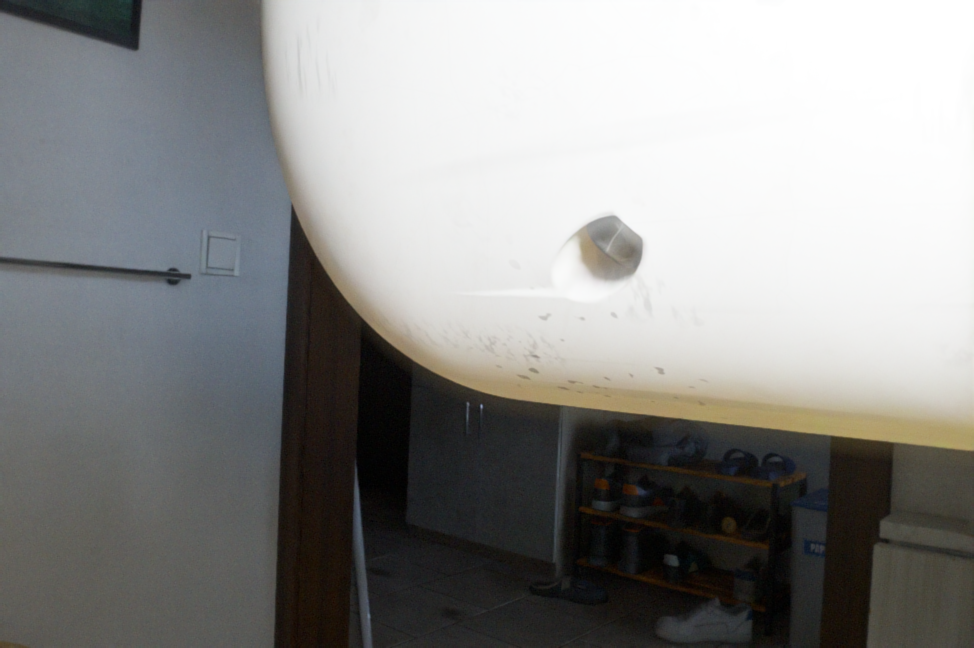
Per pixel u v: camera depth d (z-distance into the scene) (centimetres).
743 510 273.8
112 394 128.3
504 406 307.9
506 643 229.7
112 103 126.9
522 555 305.7
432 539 337.7
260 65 148.3
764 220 6.9
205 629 142.2
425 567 301.7
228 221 144.2
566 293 9.0
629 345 9.2
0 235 114.5
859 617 83.9
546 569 298.0
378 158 9.5
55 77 119.8
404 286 10.7
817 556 226.6
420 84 8.6
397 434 454.5
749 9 6.1
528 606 262.4
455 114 8.4
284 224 153.7
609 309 8.8
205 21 139.2
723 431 285.4
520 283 9.3
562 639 234.4
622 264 8.0
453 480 324.2
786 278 7.1
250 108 147.0
